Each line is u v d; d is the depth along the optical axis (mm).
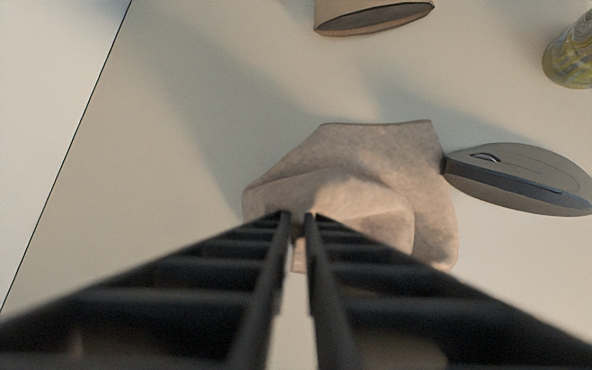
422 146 238
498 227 235
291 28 288
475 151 217
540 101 230
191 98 316
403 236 221
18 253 369
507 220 234
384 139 250
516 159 202
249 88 298
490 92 240
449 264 226
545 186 169
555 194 168
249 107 297
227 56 306
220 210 302
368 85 266
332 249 54
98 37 330
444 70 250
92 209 348
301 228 87
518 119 234
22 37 273
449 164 215
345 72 272
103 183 345
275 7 293
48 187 362
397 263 52
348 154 242
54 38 295
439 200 228
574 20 226
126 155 337
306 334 274
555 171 193
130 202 334
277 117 289
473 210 240
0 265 356
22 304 374
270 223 77
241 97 300
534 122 231
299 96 283
